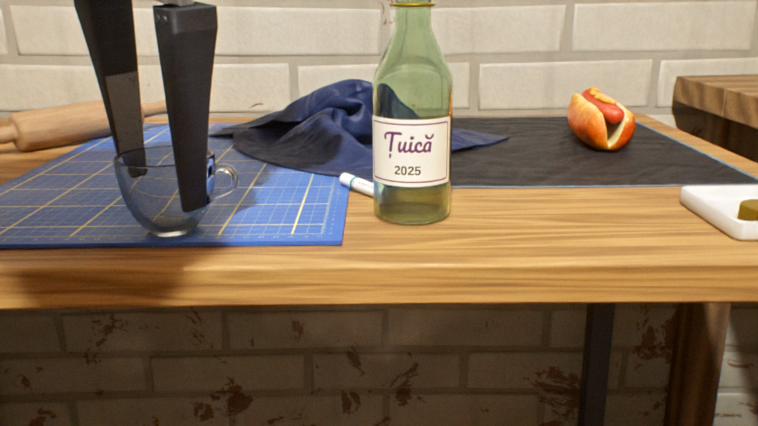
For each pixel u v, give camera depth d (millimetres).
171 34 376
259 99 948
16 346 1063
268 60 935
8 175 640
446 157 484
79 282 422
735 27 923
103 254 442
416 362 1074
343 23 918
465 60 935
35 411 1096
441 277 422
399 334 1060
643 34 925
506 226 487
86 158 689
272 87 943
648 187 582
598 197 555
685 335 975
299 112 756
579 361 1074
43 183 598
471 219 503
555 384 1085
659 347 1070
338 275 422
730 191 533
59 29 920
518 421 1107
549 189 579
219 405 1097
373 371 1079
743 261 422
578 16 917
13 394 1088
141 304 427
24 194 565
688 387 984
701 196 534
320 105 733
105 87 450
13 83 941
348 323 1052
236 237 460
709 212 487
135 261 429
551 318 1052
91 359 1072
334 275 422
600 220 499
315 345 1064
